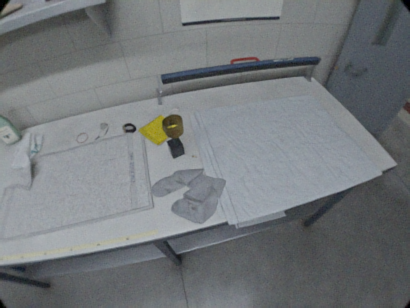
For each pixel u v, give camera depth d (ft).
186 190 2.301
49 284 3.974
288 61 3.110
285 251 4.486
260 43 3.223
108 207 2.166
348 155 2.500
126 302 3.864
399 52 3.365
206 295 3.970
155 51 2.921
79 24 2.308
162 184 2.346
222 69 2.960
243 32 3.009
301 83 3.679
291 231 4.782
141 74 3.153
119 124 3.052
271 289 3.984
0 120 2.524
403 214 4.790
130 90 3.322
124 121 3.092
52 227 1.999
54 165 2.553
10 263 1.729
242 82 3.786
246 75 3.680
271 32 3.101
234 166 2.469
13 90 2.637
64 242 1.914
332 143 2.655
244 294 3.954
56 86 2.858
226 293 3.983
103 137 2.884
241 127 2.899
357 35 3.011
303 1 2.757
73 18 2.224
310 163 2.464
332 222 4.853
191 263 4.404
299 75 3.963
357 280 3.904
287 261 4.339
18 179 2.269
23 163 2.559
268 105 3.204
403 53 3.391
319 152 2.570
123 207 2.163
